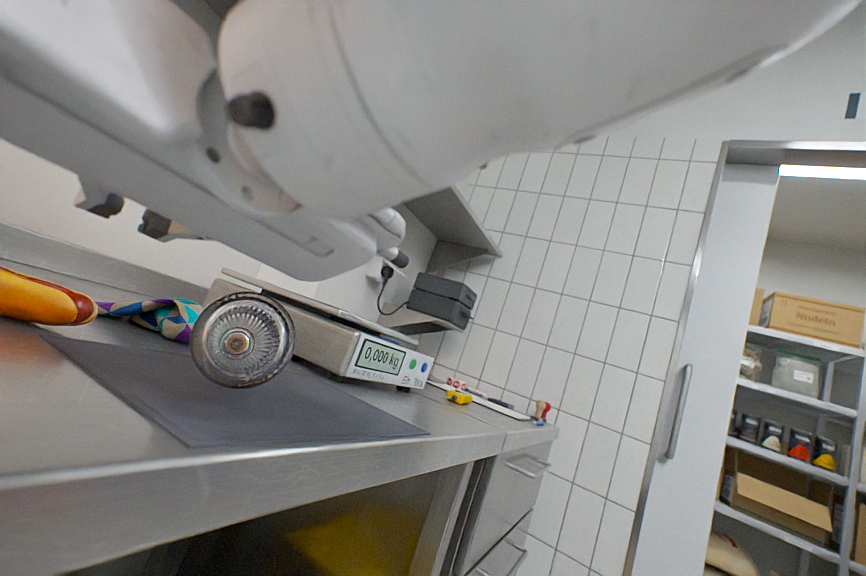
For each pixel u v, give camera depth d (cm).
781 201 273.4
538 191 170.1
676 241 141.4
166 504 17.8
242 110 11.3
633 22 8.8
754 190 146.9
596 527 123.7
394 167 12.7
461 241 162.1
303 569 79.8
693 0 8.5
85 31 12.0
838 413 248.2
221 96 16.8
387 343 61.6
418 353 71.1
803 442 236.9
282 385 39.7
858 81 135.8
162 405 22.9
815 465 234.9
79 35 11.8
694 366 136.5
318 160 12.7
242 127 11.8
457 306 136.0
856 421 229.9
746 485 239.6
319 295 117.6
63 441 16.1
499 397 148.6
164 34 14.2
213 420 23.4
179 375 30.0
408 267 156.4
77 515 14.9
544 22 9.1
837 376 277.5
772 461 272.4
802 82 142.5
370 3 10.3
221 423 23.4
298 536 82.6
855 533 219.7
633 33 9.0
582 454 131.6
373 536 76.3
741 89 150.0
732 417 254.9
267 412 28.9
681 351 139.4
